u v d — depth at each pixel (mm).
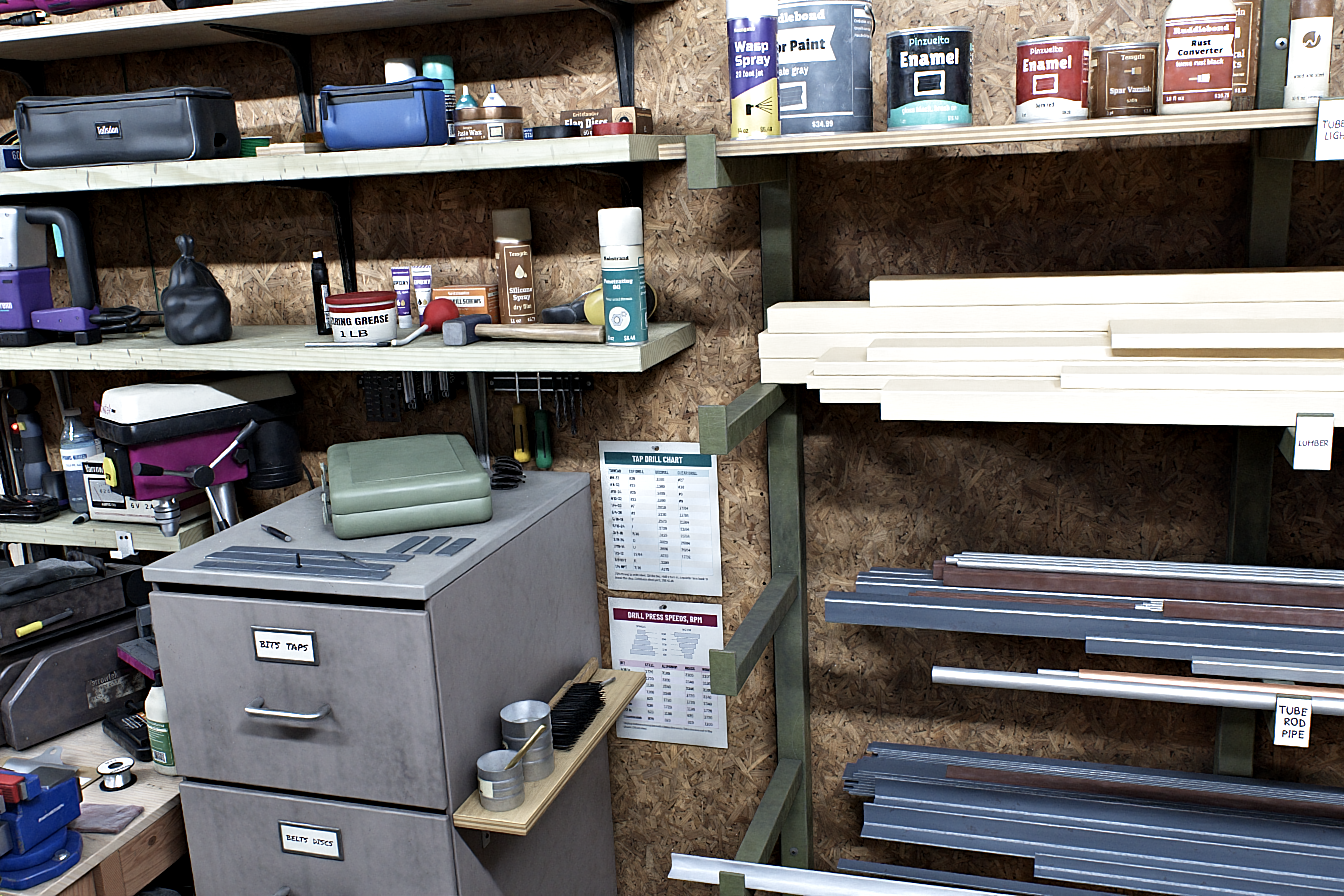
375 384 2245
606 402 2126
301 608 1663
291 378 2317
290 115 2185
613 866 2313
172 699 1776
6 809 1726
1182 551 1884
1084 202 1810
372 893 1745
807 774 2110
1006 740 2045
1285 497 1820
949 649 2039
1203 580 1742
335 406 2301
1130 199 1789
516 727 1740
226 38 2114
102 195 2353
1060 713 2005
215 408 2100
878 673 2088
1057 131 1374
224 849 1814
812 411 2015
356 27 2056
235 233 2280
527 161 1763
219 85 2216
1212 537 1866
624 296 1777
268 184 1984
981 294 1723
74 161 2029
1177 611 1642
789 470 1976
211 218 2288
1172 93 1397
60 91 2326
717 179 1498
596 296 1929
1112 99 1602
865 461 2007
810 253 1954
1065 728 2009
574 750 1847
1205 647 1587
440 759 1654
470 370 1873
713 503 2104
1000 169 1835
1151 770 1890
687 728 2225
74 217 2100
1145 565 1787
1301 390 1414
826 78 1628
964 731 2065
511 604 1851
